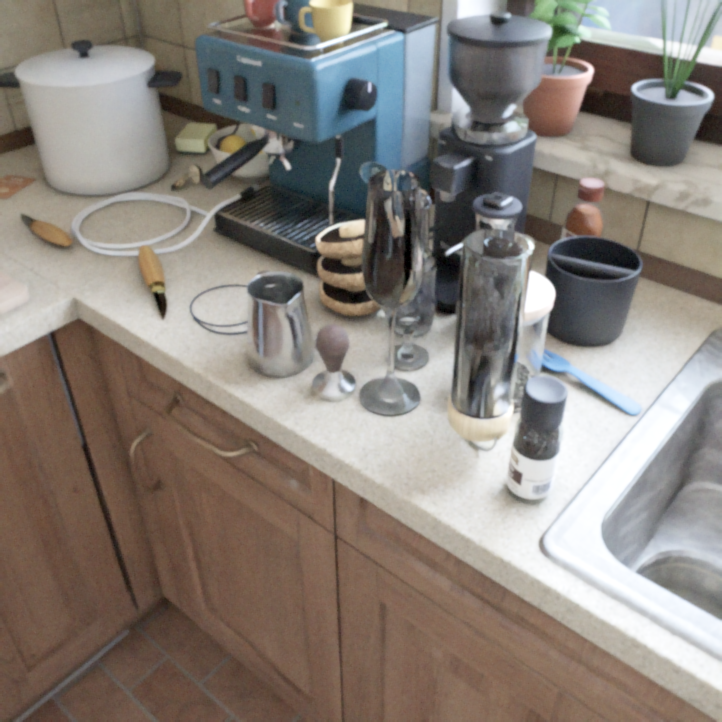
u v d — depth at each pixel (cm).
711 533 98.0
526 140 103.0
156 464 130.0
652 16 317.9
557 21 107.3
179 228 128.1
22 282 115.8
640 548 95.8
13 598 131.3
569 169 112.6
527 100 116.8
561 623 77.7
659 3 317.6
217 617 149.0
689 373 96.4
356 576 101.7
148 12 165.8
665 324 105.7
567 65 119.2
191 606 153.8
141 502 144.1
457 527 77.3
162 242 125.5
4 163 152.0
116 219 132.2
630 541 90.7
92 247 122.9
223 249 123.5
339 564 103.2
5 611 131.5
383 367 98.4
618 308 98.1
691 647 66.5
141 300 111.6
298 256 115.5
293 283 96.5
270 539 114.4
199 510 127.3
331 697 127.6
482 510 79.1
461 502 80.0
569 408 91.8
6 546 125.3
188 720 153.6
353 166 118.5
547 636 80.3
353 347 102.0
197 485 123.1
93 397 126.9
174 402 110.2
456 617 90.5
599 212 105.6
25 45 152.9
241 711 155.1
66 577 139.3
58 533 133.9
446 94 126.5
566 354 100.4
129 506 144.1
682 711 72.4
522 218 110.4
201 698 157.3
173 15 160.9
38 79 128.7
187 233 127.9
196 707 155.7
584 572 72.4
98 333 120.0
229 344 102.7
